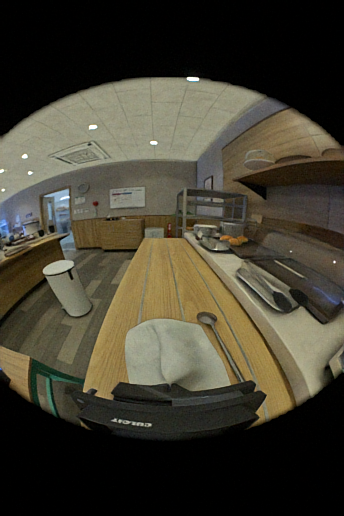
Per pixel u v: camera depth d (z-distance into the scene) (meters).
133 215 2.897
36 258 1.328
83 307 1.034
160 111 0.542
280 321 0.163
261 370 0.104
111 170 2.313
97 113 0.383
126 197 2.669
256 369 0.110
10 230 2.525
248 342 0.174
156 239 0.973
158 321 0.202
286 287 0.218
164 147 1.646
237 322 0.230
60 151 1.021
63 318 0.946
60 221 7.008
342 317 0.090
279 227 0.556
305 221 0.490
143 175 2.452
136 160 2.244
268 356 0.129
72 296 0.925
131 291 0.348
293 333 0.126
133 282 0.394
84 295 1.068
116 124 0.742
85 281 1.665
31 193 2.184
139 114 0.580
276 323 0.161
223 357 0.152
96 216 2.828
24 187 1.911
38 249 1.367
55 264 0.855
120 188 2.552
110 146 1.395
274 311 0.192
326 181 0.207
